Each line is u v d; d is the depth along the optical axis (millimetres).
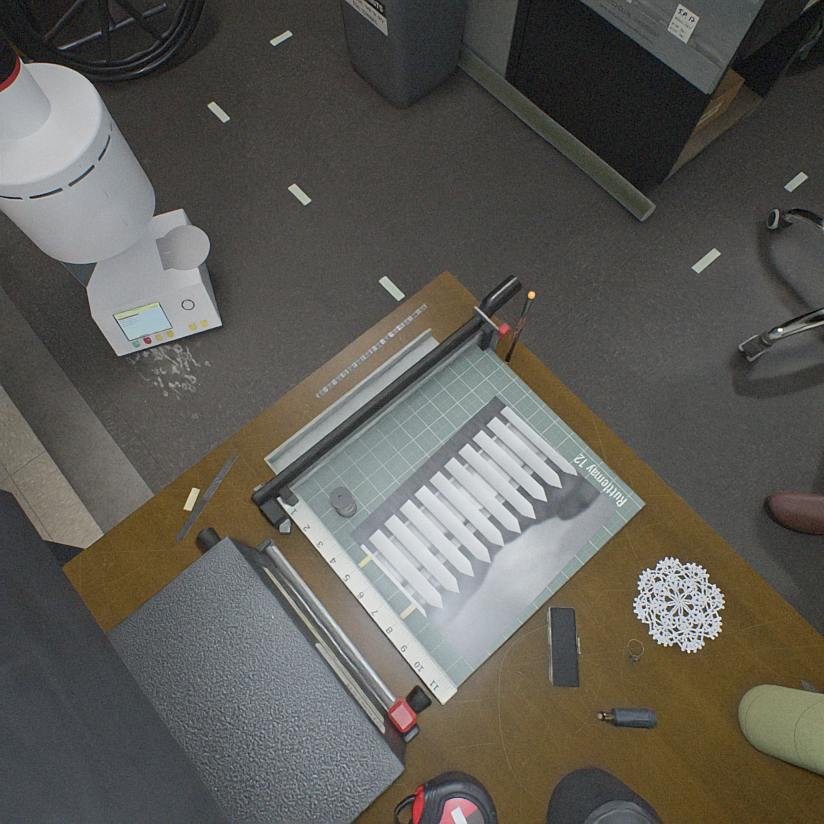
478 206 1789
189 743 498
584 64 1625
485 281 1706
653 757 664
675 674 692
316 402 802
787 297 1685
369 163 1842
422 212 1783
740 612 713
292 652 520
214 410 1584
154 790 352
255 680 513
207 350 1640
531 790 655
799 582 1435
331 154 1854
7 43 970
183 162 1847
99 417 1579
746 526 1479
